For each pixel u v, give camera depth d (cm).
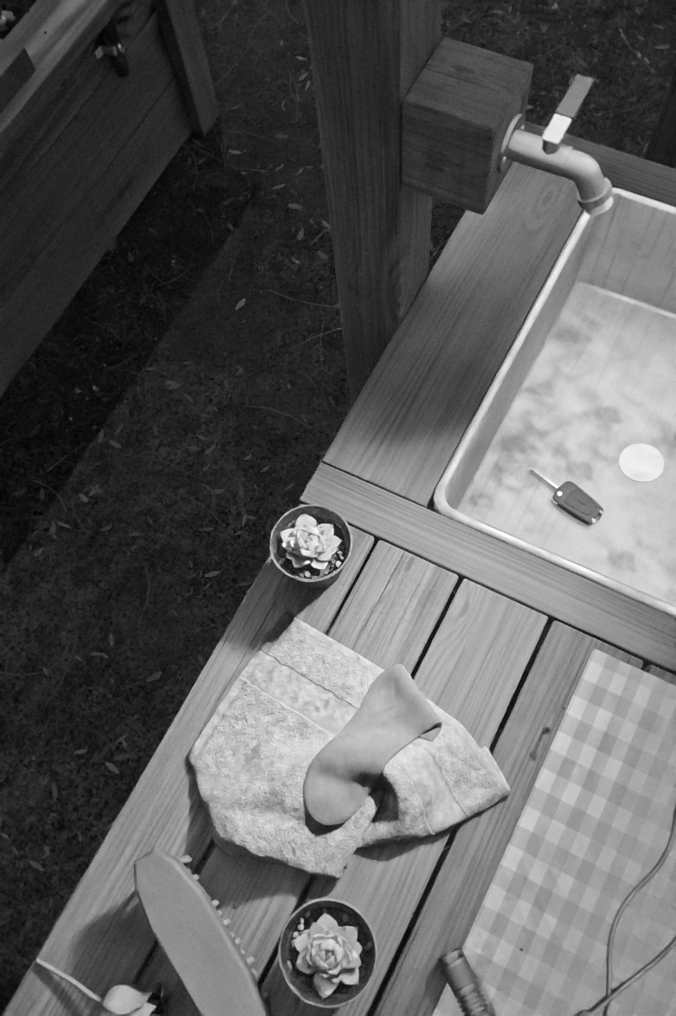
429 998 82.6
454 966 81.0
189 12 205.8
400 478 101.7
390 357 107.6
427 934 84.6
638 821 86.4
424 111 76.3
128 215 225.7
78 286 219.5
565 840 86.3
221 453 200.6
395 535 99.3
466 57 77.7
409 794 85.2
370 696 92.2
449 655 93.9
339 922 79.9
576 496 117.7
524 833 86.9
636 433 122.0
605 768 88.4
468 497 120.8
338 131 83.8
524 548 97.4
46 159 189.7
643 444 121.2
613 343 127.3
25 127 180.2
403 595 96.7
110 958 86.2
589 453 121.6
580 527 117.9
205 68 221.5
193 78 218.7
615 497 118.9
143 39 201.4
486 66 77.1
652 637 92.7
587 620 93.9
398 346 108.1
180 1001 84.4
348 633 95.7
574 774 88.4
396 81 74.8
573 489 118.2
